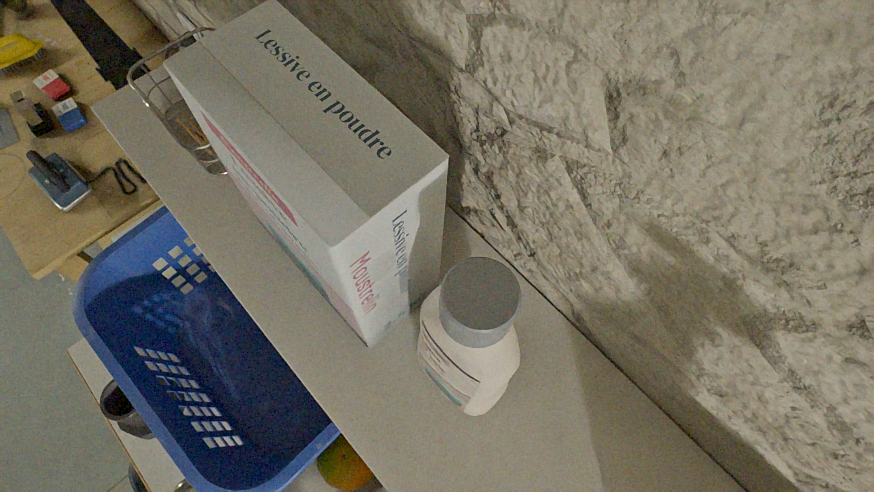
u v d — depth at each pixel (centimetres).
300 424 99.1
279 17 42.6
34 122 137.6
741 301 35.5
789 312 32.8
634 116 32.6
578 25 31.5
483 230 62.3
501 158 48.6
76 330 199.4
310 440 97.9
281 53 40.9
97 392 102.1
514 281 33.7
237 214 64.7
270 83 39.5
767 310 34.1
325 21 59.8
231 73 40.0
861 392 32.3
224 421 95.3
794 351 34.6
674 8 26.1
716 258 34.8
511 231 56.6
